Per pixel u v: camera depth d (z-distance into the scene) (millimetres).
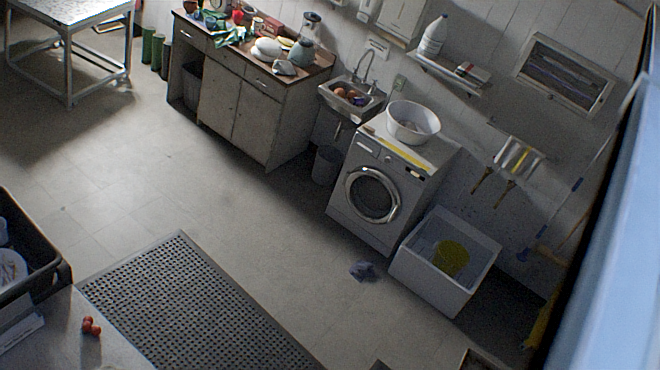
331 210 3943
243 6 4136
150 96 4517
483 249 3802
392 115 3657
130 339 2799
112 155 3839
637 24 2732
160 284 3119
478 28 3298
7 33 3940
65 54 3734
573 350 379
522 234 3728
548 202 3515
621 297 310
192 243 3422
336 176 4404
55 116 3977
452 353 3355
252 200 3898
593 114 2995
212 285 3220
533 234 3678
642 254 355
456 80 3274
